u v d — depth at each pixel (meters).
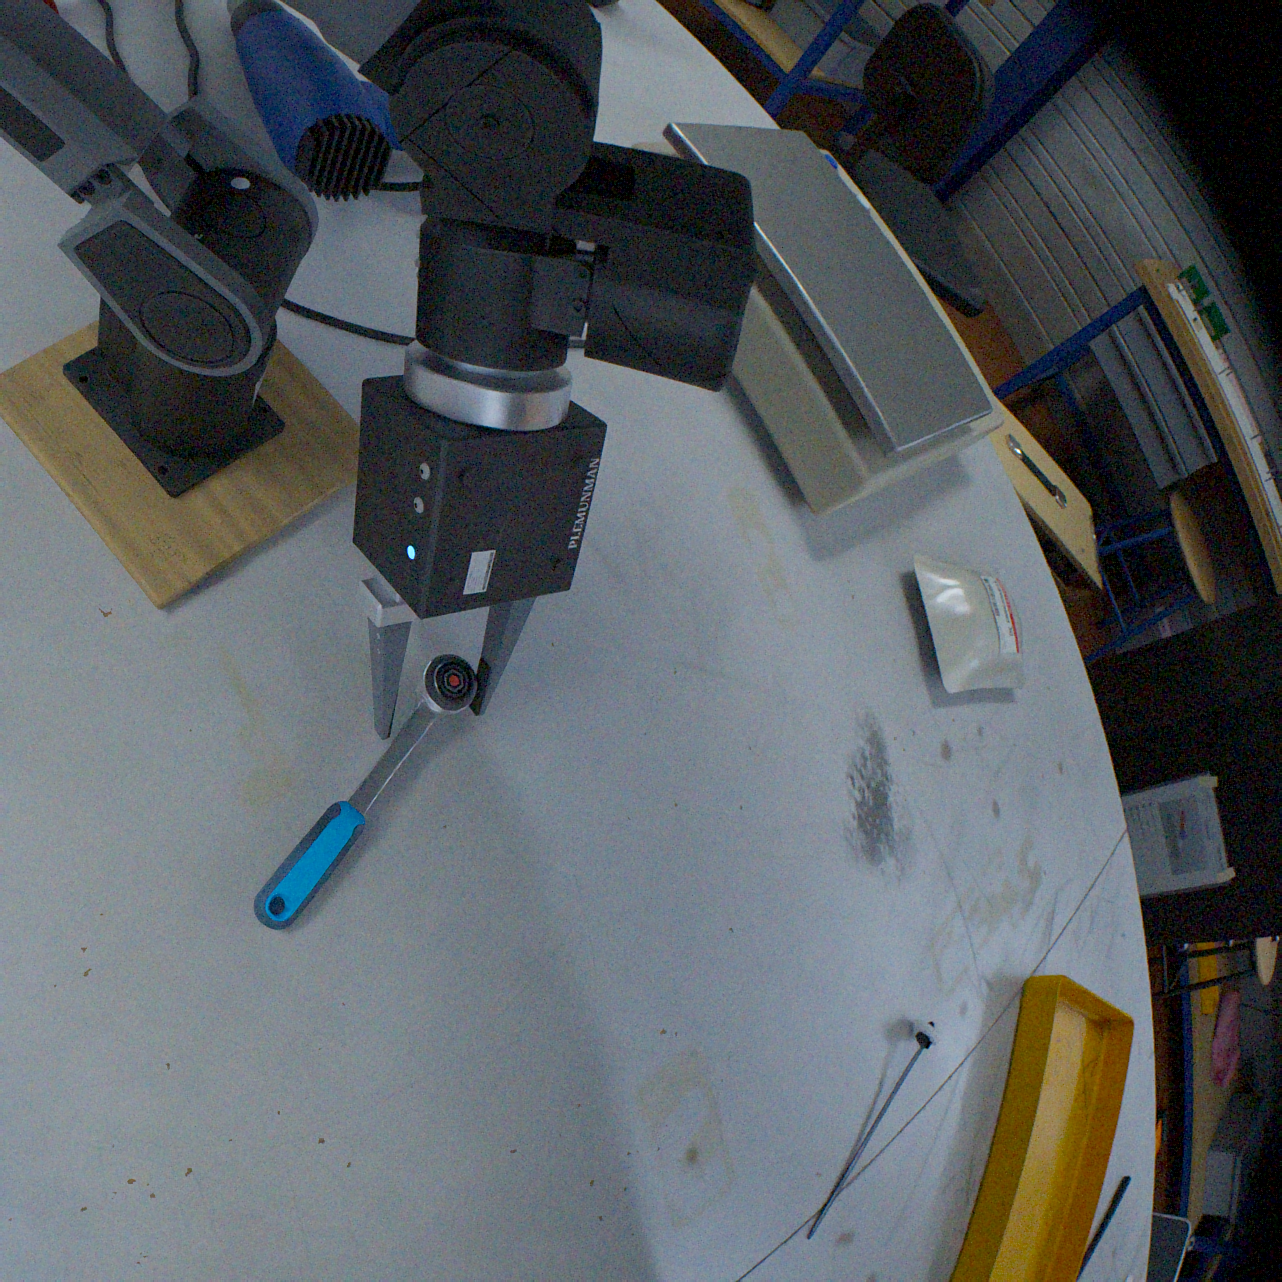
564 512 0.291
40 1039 0.396
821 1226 0.358
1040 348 1.384
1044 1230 0.330
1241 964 0.918
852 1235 0.355
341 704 0.421
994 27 0.865
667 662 0.423
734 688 0.420
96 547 0.437
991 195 1.283
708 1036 0.385
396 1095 0.387
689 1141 0.375
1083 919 0.380
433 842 0.408
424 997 0.395
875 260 0.372
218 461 0.429
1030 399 1.444
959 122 0.654
